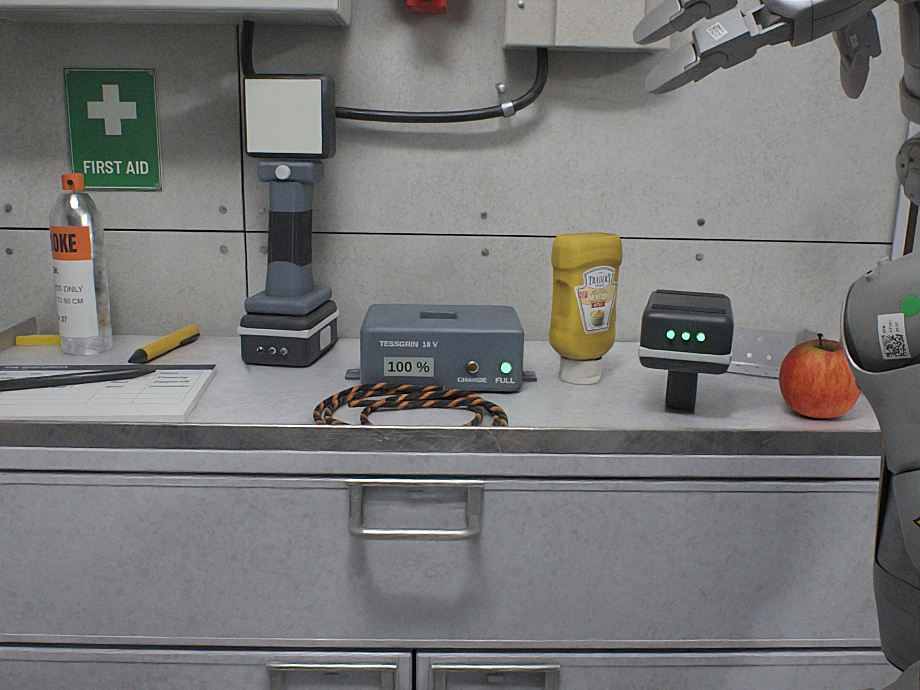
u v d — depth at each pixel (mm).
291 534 670
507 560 680
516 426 653
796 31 556
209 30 914
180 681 701
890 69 938
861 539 682
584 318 812
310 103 849
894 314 386
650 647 701
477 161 954
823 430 657
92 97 925
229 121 938
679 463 660
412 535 634
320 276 983
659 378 859
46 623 686
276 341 863
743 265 990
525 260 984
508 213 969
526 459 656
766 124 951
